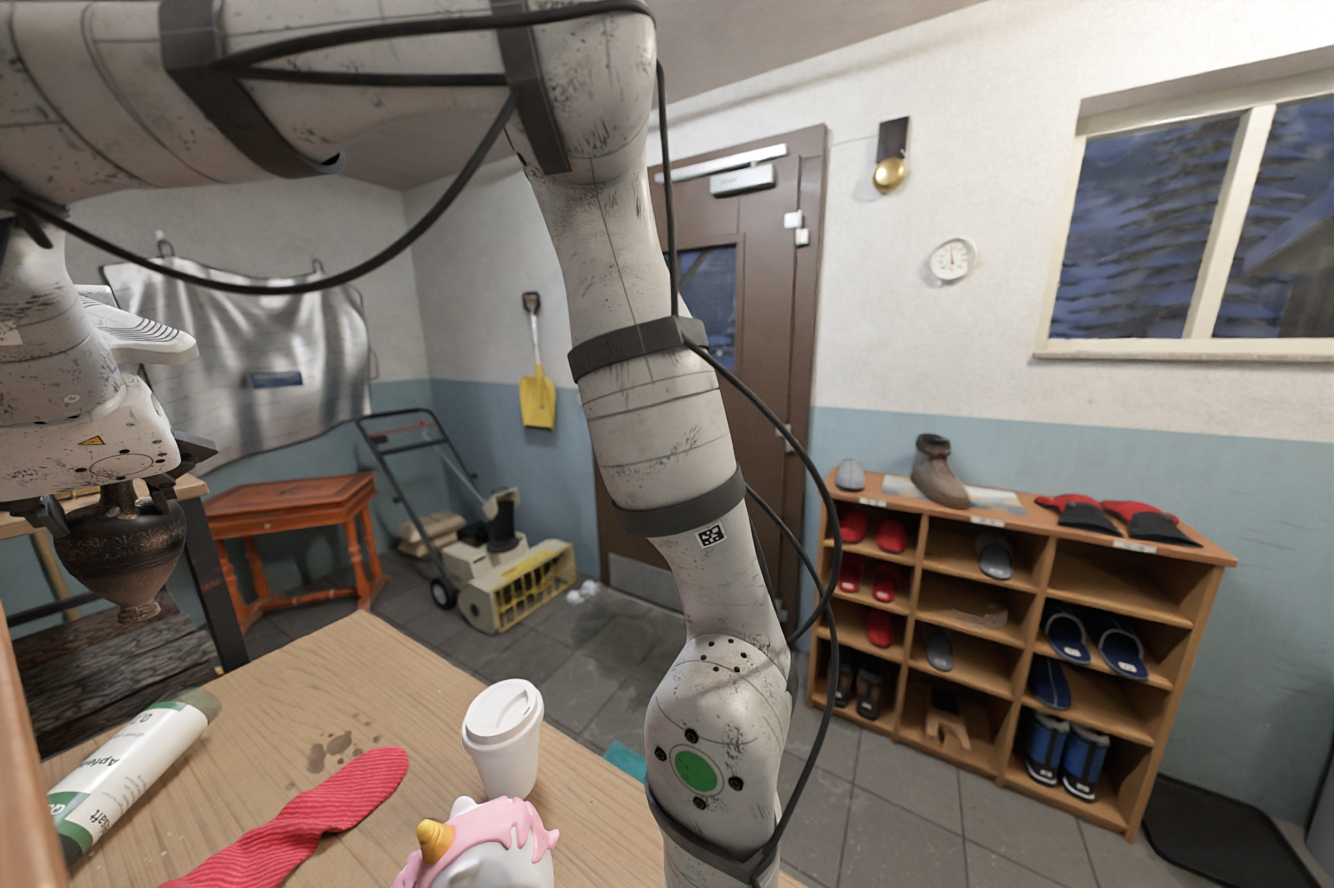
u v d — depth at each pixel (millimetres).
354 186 2386
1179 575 1059
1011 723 1229
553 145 219
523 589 2016
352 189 2379
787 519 1714
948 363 1362
